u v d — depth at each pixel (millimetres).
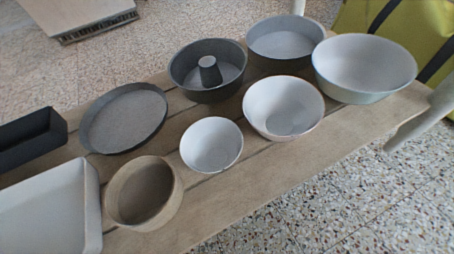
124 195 451
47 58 1336
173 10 1504
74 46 1383
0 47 1526
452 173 609
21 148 498
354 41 527
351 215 580
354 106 508
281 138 400
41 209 453
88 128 579
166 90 638
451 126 696
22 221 443
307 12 1243
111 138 548
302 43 679
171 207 389
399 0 705
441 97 454
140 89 650
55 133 520
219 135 483
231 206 407
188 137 451
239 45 593
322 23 1154
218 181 441
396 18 717
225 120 453
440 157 641
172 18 1432
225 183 436
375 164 655
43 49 1417
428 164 633
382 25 755
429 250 512
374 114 487
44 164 530
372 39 508
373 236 545
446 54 608
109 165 502
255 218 609
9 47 1506
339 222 574
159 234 394
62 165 449
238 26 1254
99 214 422
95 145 541
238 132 433
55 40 1473
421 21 649
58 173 459
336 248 540
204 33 1259
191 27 1323
